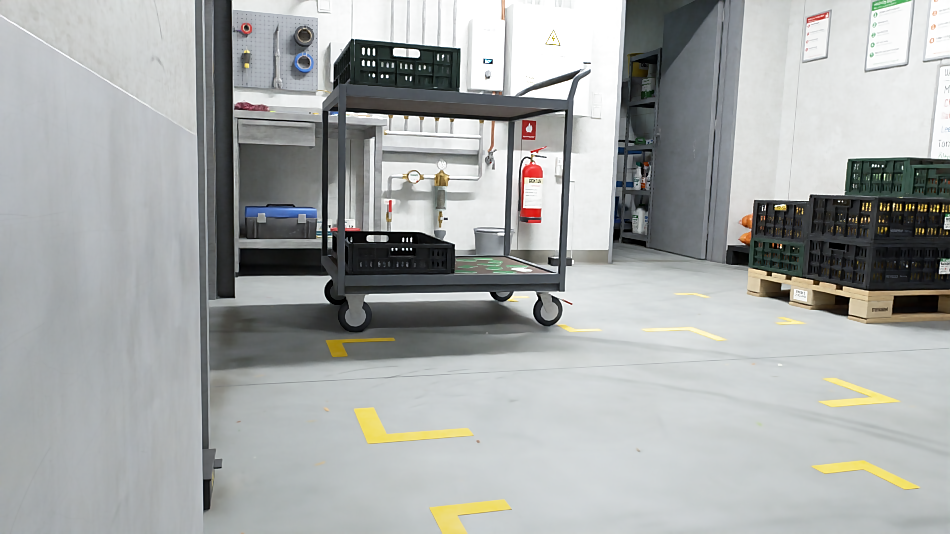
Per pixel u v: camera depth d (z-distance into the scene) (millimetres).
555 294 3648
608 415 1767
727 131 5323
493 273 2784
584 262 5050
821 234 3352
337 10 4347
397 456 1465
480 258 3286
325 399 1822
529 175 4684
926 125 4219
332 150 4444
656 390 1996
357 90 2460
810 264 3435
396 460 1444
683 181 5866
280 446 1498
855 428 1730
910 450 1593
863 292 3124
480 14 4610
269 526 1158
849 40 4763
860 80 4678
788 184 5317
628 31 7591
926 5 4214
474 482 1351
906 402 1959
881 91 4521
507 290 2735
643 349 2490
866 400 1962
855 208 3174
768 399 1945
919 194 3541
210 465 1257
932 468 1493
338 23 4359
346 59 2623
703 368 2255
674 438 1621
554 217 4943
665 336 2716
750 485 1378
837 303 3510
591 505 1270
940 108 4127
